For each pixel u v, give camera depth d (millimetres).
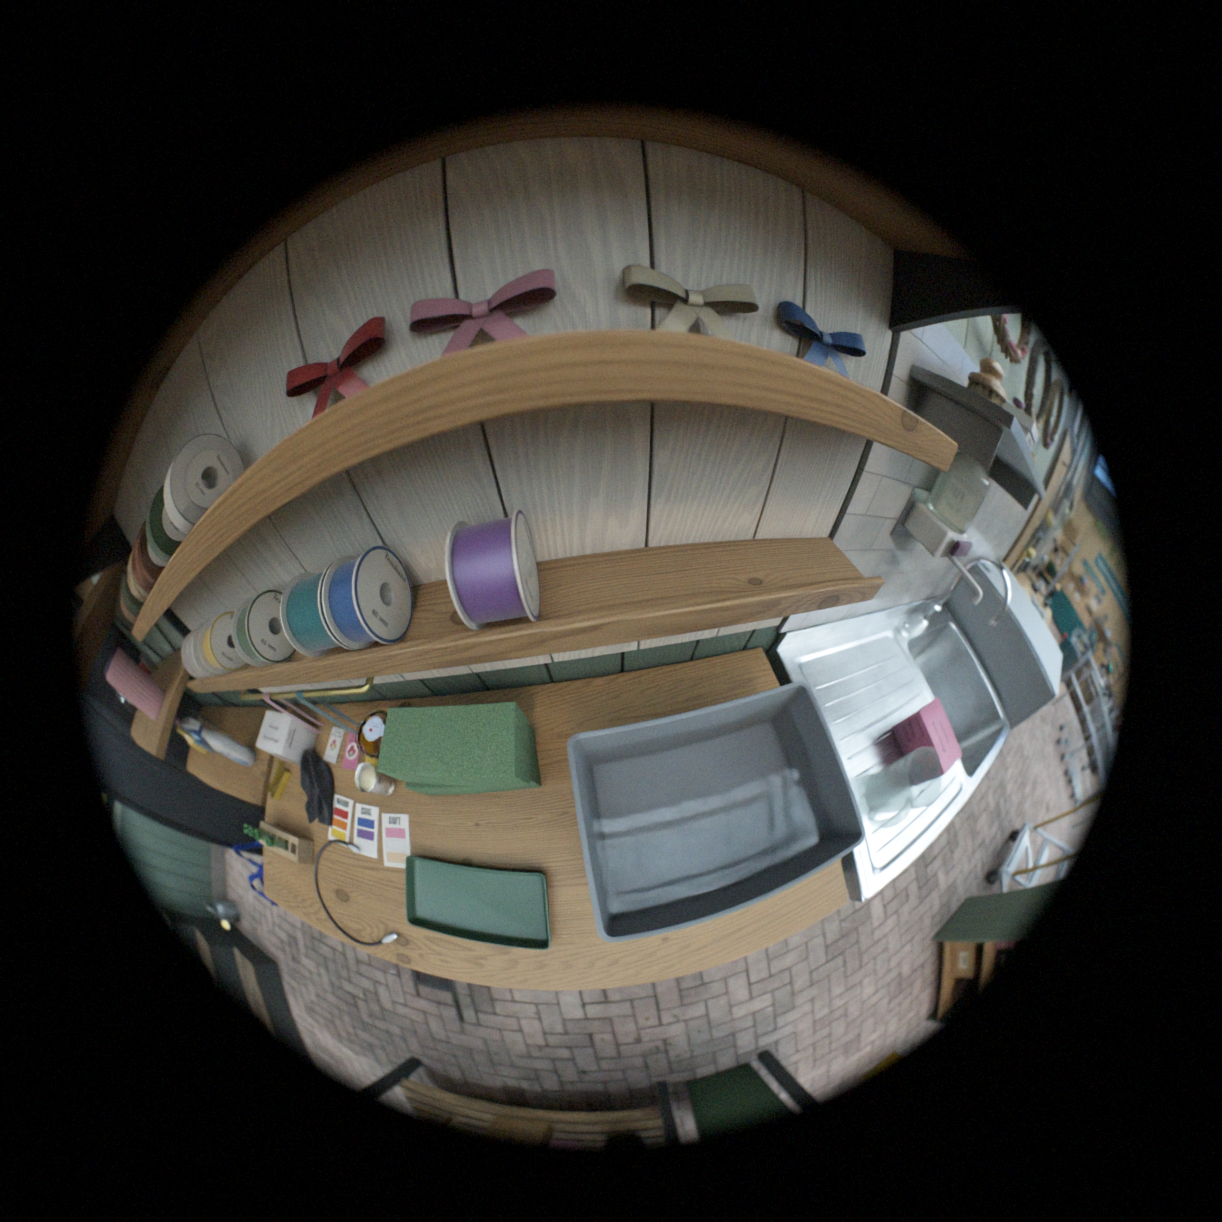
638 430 226
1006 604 274
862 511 319
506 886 339
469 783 366
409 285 84
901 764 387
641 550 331
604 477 261
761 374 100
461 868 352
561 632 243
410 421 99
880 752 419
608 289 123
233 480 106
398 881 319
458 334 124
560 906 323
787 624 536
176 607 166
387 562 243
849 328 119
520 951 264
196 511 70
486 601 215
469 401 100
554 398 107
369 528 246
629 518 302
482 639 236
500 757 346
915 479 263
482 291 109
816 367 91
